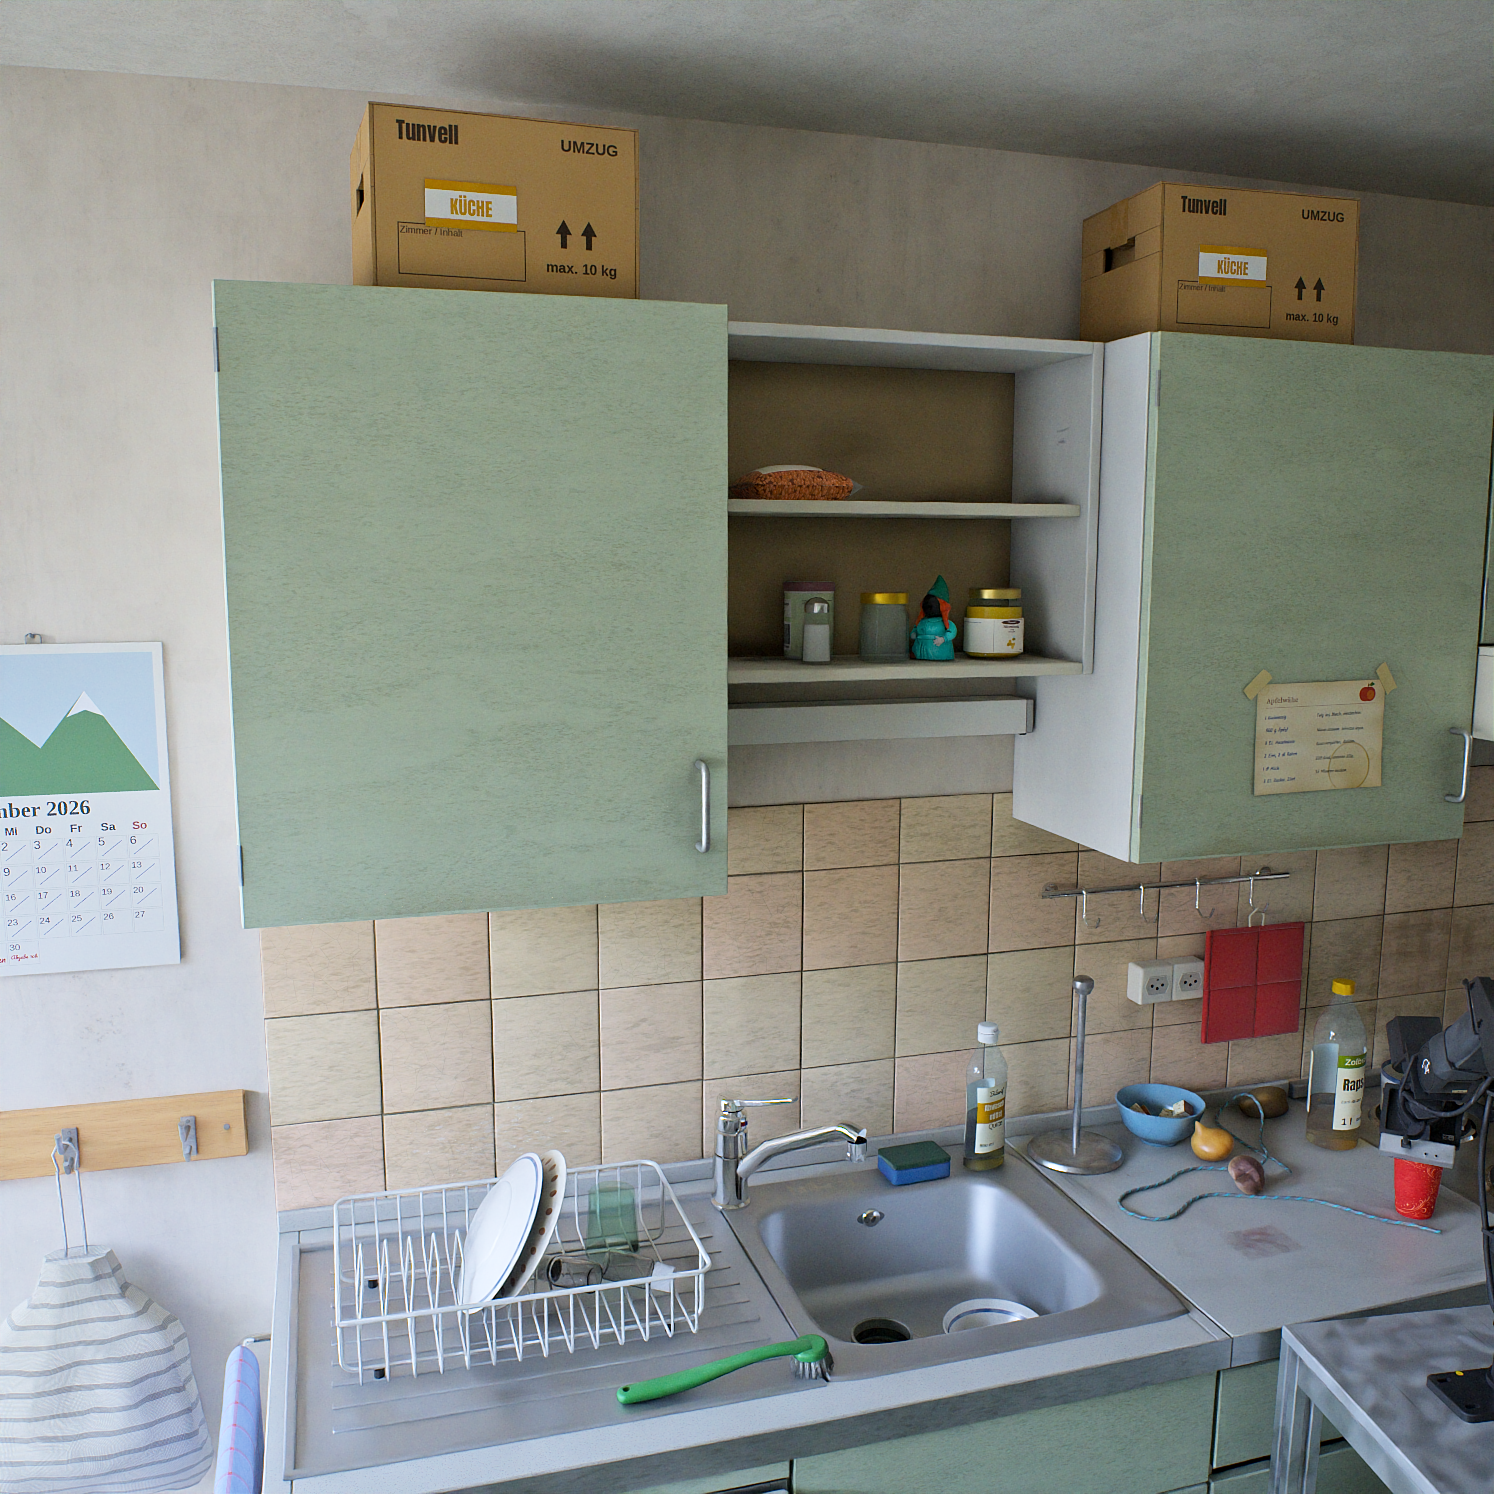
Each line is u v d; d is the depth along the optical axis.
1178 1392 1.603
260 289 1.363
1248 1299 1.674
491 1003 1.886
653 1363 1.551
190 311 1.656
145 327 1.643
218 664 1.723
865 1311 1.941
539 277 1.504
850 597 1.952
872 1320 1.753
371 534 1.429
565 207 1.504
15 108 1.567
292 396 1.386
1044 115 1.771
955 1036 2.106
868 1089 2.074
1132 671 1.751
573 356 1.463
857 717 1.909
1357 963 2.319
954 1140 2.121
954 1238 2.014
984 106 1.738
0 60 1.543
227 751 1.741
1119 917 2.163
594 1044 1.936
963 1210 2.011
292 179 1.668
